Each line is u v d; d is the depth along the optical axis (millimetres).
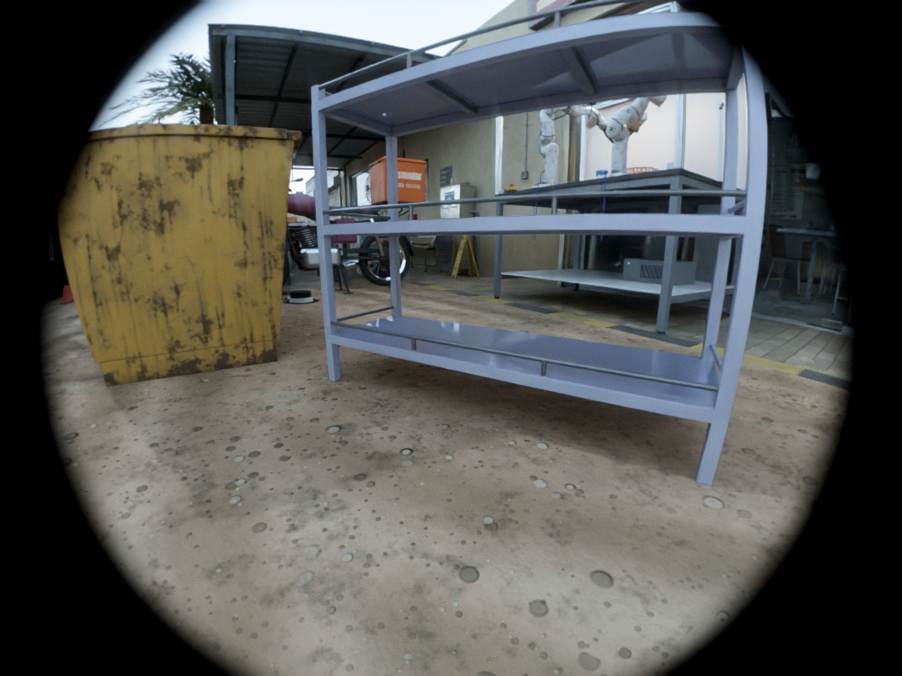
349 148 8835
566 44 691
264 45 3654
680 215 643
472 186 5243
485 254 5354
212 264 1321
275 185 1378
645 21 588
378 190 3609
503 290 3815
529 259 4566
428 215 6738
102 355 1172
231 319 1397
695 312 2633
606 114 3204
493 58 770
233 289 1379
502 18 3740
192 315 1318
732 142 824
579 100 1005
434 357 1030
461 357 1008
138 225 1160
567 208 3468
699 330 2068
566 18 3025
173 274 1256
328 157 9688
